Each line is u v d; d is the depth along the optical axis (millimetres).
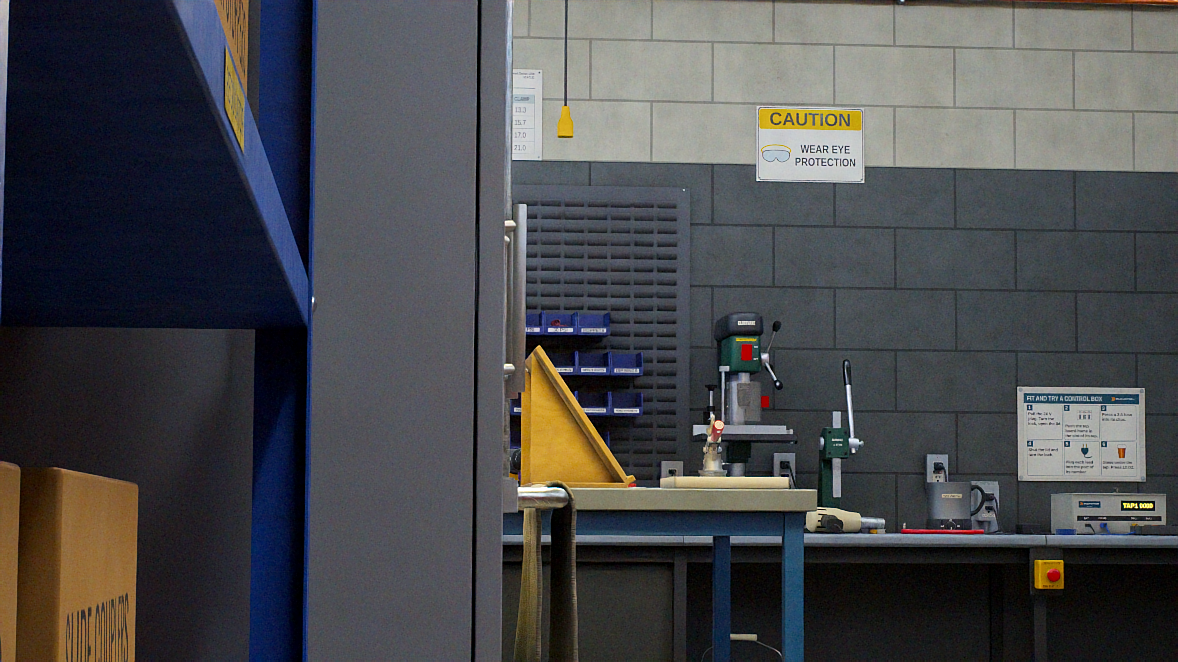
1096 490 7806
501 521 1561
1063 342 7837
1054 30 7921
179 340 1550
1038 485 7791
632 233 7731
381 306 1564
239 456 1548
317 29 1497
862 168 7823
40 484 619
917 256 7819
